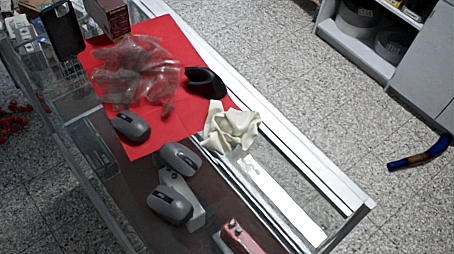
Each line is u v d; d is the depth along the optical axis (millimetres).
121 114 930
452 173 2027
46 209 1785
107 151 1348
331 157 2036
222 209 1350
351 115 2201
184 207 793
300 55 2443
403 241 1805
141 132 892
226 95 1007
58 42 993
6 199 1800
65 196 1825
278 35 2533
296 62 2407
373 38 2428
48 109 2095
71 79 1509
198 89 993
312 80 2331
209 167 1439
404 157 2065
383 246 1785
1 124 1987
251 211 1353
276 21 2609
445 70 1912
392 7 2022
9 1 1665
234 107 986
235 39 2487
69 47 1031
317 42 2519
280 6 2699
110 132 1498
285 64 2391
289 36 2534
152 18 1153
